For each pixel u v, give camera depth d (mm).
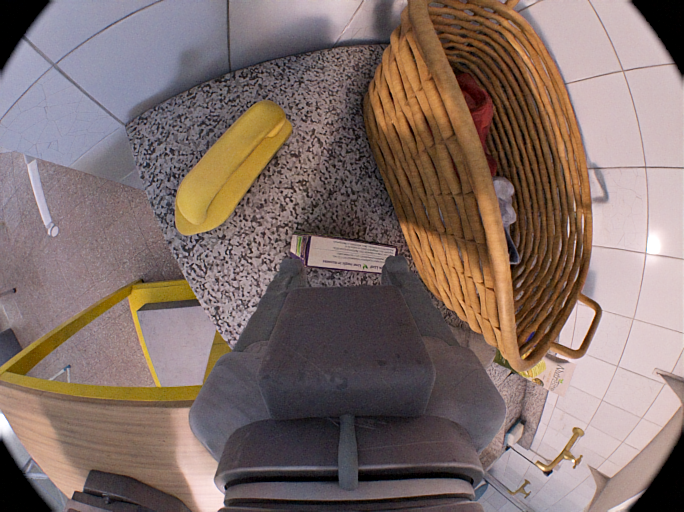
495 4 123
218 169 150
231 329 243
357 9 186
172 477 200
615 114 159
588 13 92
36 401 109
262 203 240
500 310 153
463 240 177
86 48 63
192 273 222
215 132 211
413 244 290
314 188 257
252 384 57
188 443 209
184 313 765
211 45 160
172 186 203
